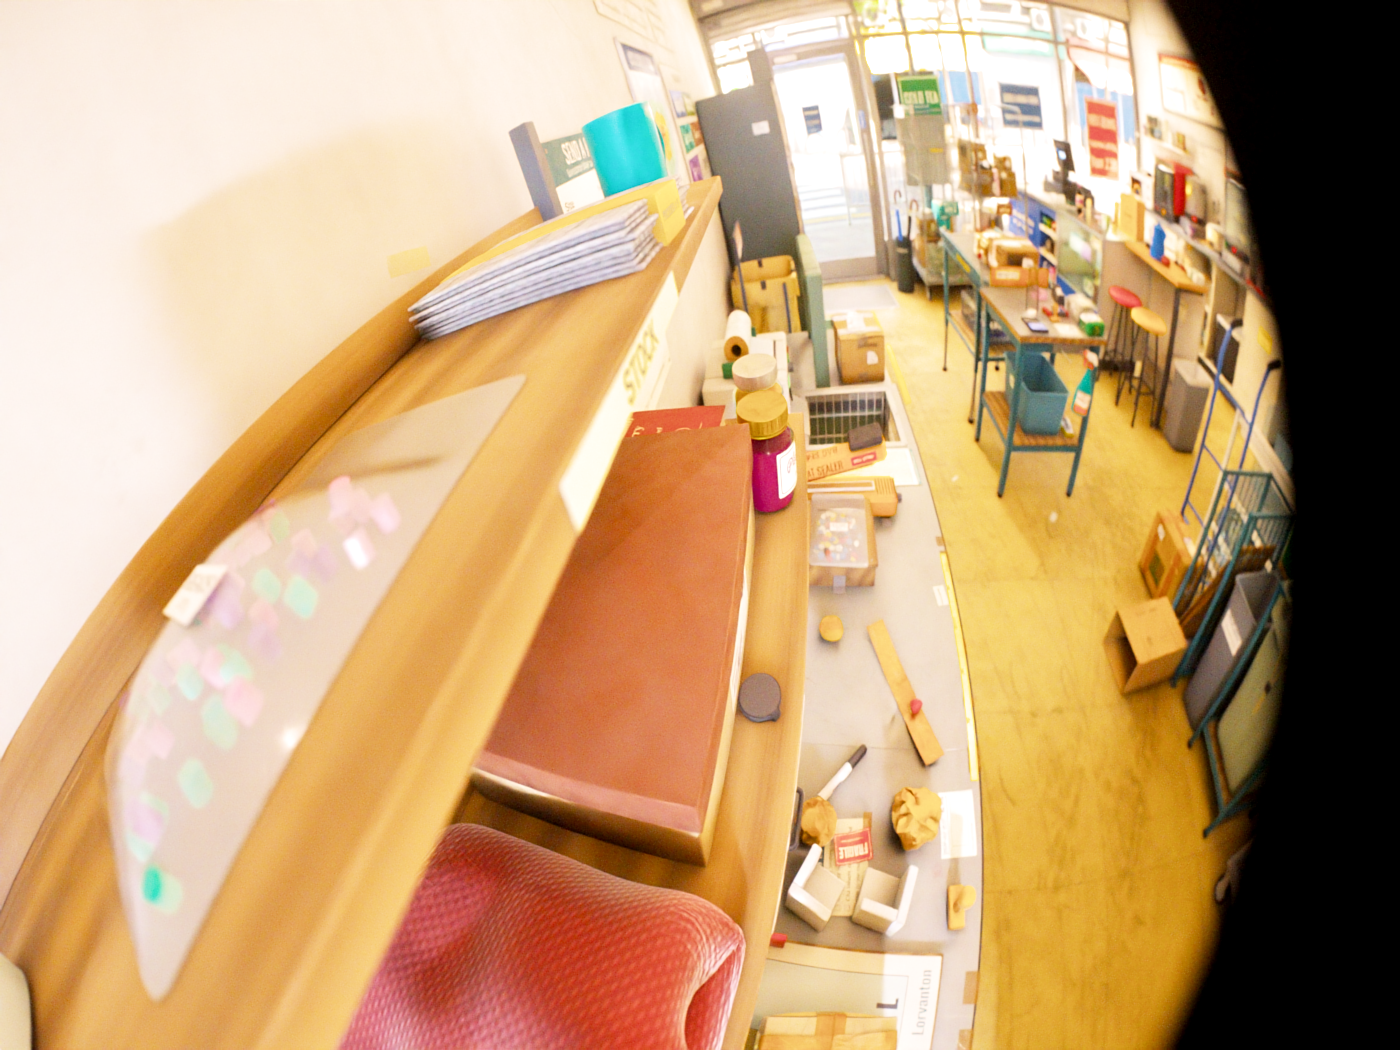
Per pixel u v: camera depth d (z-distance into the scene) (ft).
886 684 2.383
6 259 0.412
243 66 0.833
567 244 0.873
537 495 0.413
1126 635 2.503
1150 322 2.559
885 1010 1.227
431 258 1.541
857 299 11.740
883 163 9.717
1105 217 3.358
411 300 1.277
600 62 2.988
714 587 1.048
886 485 3.170
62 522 0.600
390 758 0.273
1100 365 4.586
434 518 0.469
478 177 1.749
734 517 1.170
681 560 1.155
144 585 0.671
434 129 1.512
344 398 1.095
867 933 1.557
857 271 12.657
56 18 0.319
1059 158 4.657
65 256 0.542
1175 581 1.738
